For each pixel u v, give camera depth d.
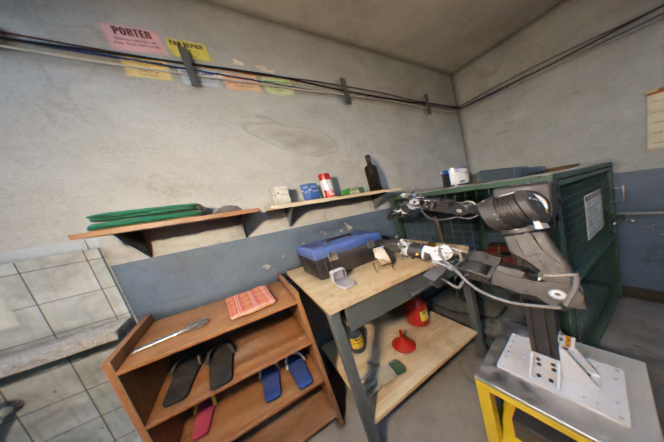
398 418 0.839
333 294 0.682
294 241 1.065
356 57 1.274
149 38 0.785
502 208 0.410
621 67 1.101
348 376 0.653
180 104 0.831
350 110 1.248
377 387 0.800
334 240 0.955
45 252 0.654
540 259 0.371
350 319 0.644
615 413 0.461
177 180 0.824
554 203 0.468
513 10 1.194
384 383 0.817
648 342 0.995
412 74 1.531
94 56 0.712
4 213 0.616
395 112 1.439
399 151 1.455
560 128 1.355
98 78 0.717
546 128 1.409
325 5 0.981
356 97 1.271
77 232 0.689
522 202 0.383
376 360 0.954
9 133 0.622
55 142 0.667
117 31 0.741
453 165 1.785
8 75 0.622
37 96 0.649
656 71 1.025
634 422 0.445
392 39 1.266
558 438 0.561
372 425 0.685
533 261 0.378
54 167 0.665
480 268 0.447
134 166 0.761
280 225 1.029
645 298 1.286
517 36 1.384
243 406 0.741
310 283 0.814
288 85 1.055
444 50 1.448
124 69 0.749
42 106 0.654
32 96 0.644
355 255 0.910
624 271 1.322
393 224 1.419
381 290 0.693
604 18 1.097
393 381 0.833
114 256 0.732
